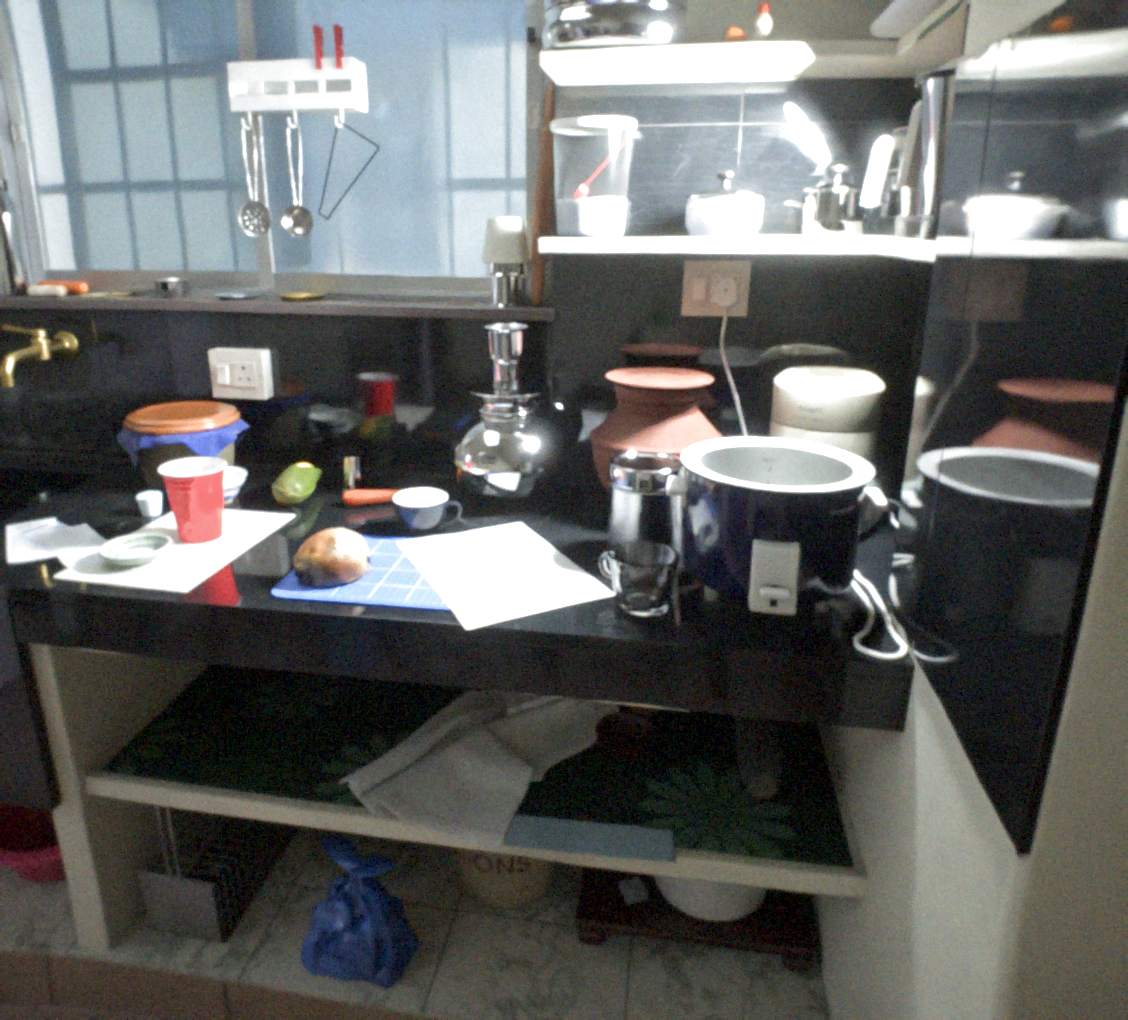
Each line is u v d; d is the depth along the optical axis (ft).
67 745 3.885
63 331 5.330
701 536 3.294
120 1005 4.294
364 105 4.881
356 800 3.850
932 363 2.896
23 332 5.125
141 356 5.316
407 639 3.291
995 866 2.144
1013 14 2.314
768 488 3.024
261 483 4.973
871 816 3.407
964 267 2.613
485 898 4.534
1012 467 2.170
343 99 4.730
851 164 4.283
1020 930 2.051
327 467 5.300
